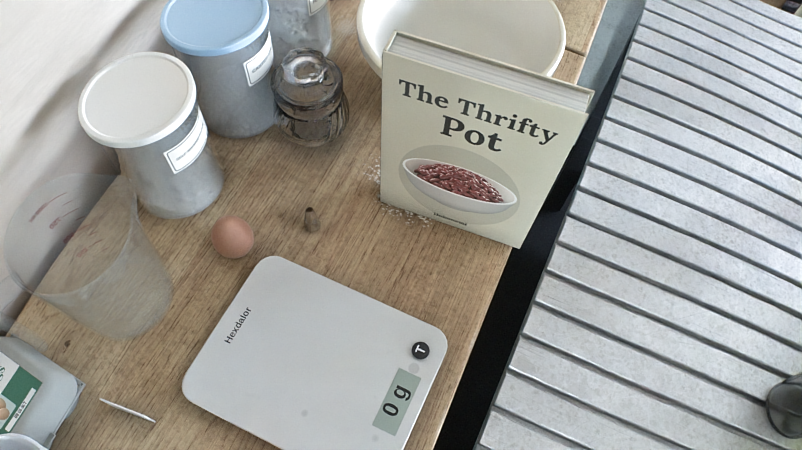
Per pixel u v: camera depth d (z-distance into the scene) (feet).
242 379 1.775
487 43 2.439
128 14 1.928
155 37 2.128
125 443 1.718
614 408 2.033
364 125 2.323
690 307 2.228
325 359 1.817
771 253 2.363
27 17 1.516
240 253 1.945
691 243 2.362
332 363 1.812
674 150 2.581
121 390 1.792
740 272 2.312
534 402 2.029
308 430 1.716
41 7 1.547
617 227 2.377
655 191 2.500
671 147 2.588
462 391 4.806
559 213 5.657
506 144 1.626
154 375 1.822
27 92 1.633
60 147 1.878
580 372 2.087
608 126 2.621
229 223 1.878
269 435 1.703
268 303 1.892
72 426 1.727
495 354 4.967
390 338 1.860
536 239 5.509
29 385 1.552
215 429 1.758
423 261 2.058
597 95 5.255
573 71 2.521
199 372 1.777
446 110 1.592
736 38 2.983
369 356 1.829
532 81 1.479
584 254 2.345
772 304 2.288
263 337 1.839
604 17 4.539
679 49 2.894
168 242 2.038
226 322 1.855
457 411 4.729
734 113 2.716
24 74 1.592
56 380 1.589
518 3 2.286
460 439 4.629
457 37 2.466
